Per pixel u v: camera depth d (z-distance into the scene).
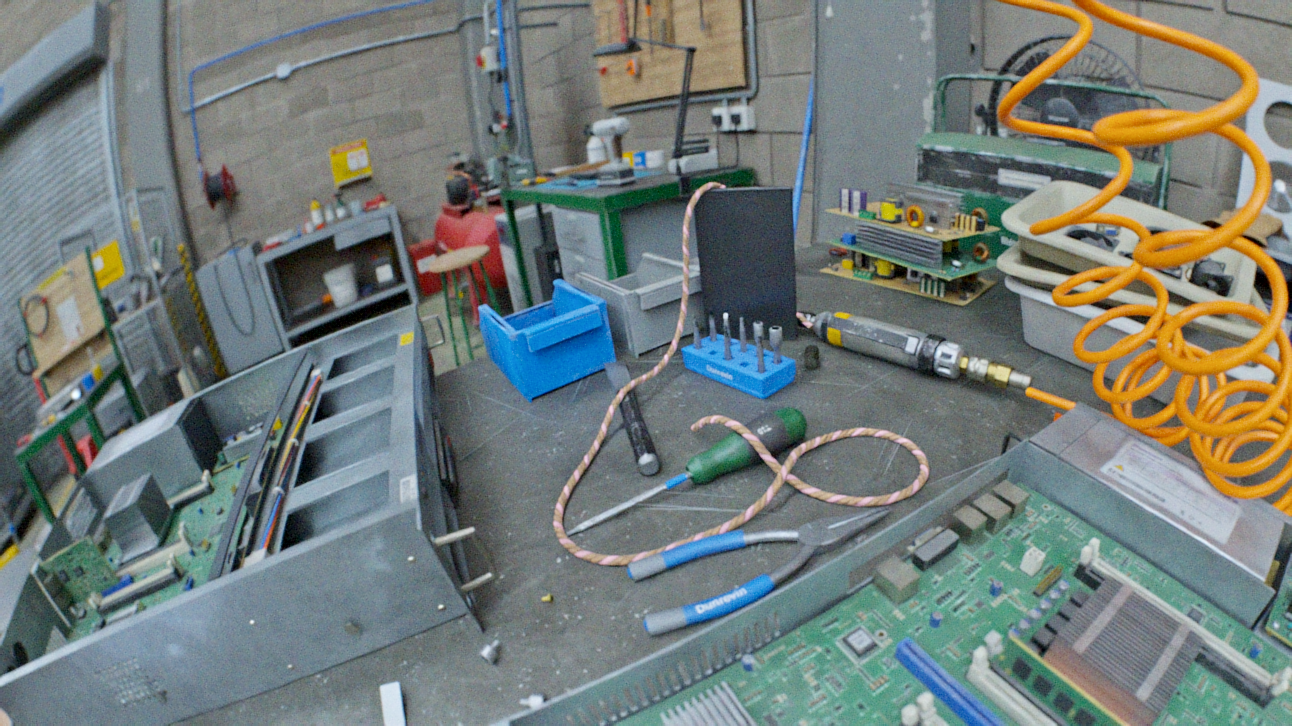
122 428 1.375
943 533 0.312
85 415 0.851
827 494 0.369
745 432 0.391
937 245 0.652
